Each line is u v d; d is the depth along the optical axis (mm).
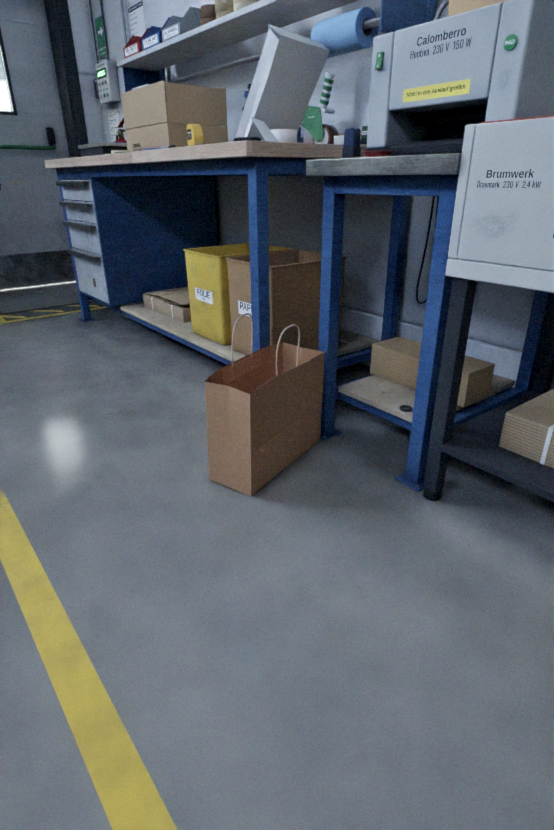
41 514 1336
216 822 695
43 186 3948
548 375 1566
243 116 1801
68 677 898
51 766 763
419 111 1396
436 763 764
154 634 983
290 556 1183
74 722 824
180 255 2863
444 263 1183
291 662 924
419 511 1339
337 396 1703
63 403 1997
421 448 1394
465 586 1093
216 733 807
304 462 1572
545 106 1196
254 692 871
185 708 845
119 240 2626
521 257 1004
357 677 896
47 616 1024
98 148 2609
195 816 702
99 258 2642
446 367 1225
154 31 2614
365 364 2359
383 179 1253
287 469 1535
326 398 1663
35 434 1756
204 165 1658
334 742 793
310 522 1299
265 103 1739
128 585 1101
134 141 2411
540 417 1220
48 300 3668
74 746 790
